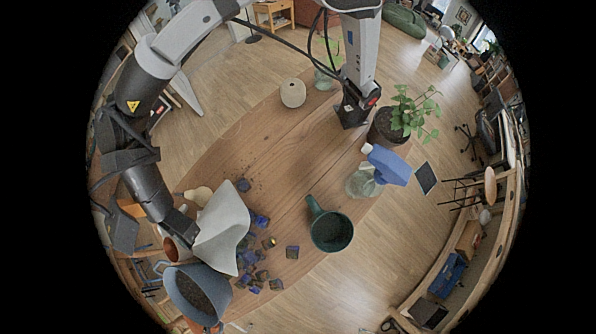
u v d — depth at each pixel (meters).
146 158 0.096
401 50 1.759
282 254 0.332
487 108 0.713
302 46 1.648
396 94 1.429
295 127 0.433
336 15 1.528
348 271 0.938
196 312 0.174
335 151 0.413
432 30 2.584
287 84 0.394
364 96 0.290
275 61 1.548
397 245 0.987
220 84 1.458
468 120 1.409
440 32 2.409
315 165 0.401
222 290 0.239
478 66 1.905
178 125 1.306
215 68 1.562
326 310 0.818
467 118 1.419
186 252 0.274
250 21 1.537
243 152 0.410
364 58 0.195
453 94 1.545
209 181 0.383
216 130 1.276
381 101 1.386
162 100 1.106
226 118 1.313
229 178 0.387
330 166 0.400
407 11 1.794
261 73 1.486
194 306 0.187
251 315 0.771
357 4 0.082
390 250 0.977
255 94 1.392
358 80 0.267
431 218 1.039
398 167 0.185
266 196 0.376
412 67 1.628
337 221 0.357
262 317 0.772
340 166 0.401
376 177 0.235
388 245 0.991
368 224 1.050
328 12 1.412
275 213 0.364
